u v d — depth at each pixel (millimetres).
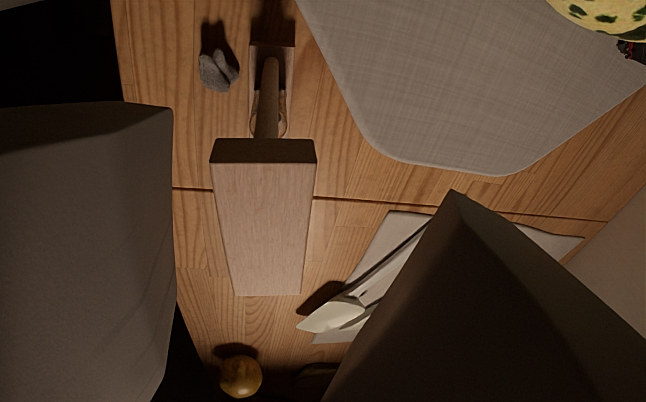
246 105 175
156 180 50
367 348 56
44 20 665
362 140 206
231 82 155
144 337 53
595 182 276
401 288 57
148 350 56
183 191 215
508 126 170
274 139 74
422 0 115
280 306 356
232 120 181
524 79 147
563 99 158
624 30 70
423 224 279
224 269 289
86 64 793
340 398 60
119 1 118
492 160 190
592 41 130
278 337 426
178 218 233
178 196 217
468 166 191
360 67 136
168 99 163
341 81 142
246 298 334
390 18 120
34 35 684
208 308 342
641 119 217
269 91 110
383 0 114
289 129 192
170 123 53
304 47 155
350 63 134
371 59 134
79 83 830
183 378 1095
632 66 142
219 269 288
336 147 207
